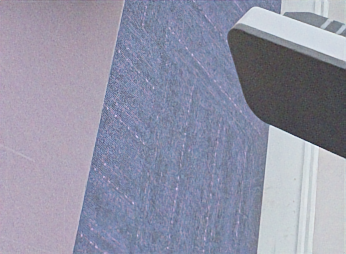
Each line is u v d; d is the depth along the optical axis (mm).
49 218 426
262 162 2492
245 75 194
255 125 2497
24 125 423
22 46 432
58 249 427
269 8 2709
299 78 181
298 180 2426
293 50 177
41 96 437
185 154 2170
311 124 187
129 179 1963
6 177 407
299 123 190
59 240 429
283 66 182
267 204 2435
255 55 187
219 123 2333
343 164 2401
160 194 2051
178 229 2086
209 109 2304
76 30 470
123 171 1950
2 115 412
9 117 416
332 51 174
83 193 451
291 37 180
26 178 418
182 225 2103
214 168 2271
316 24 188
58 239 429
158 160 2069
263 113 197
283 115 192
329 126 183
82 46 472
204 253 2160
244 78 195
